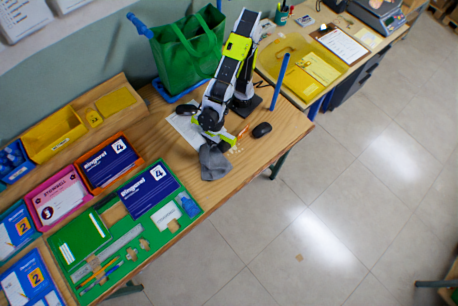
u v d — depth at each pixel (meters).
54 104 0.929
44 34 0.715
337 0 1.496
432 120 2.125
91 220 0.863
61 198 0.899
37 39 0.709
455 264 1.415
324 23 1.458
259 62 1.278
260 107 1.151
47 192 0.906
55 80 0.861
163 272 1.495
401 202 1.764
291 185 1.788
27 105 0.843
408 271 1.545
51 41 0.749
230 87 0.735
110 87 1.019
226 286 1.479
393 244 1.625
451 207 1.758
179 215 0.905
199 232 1.615
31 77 0.783
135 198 0.918
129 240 0.857
